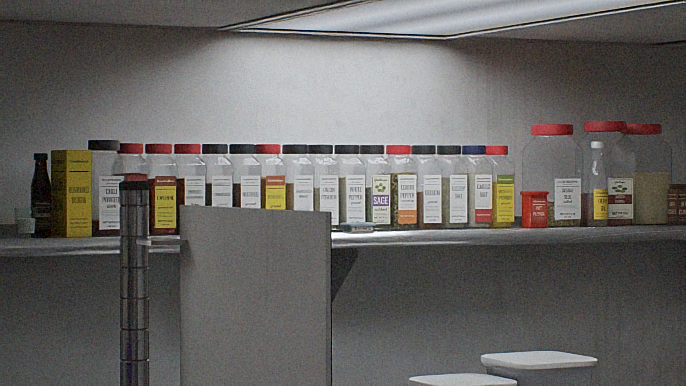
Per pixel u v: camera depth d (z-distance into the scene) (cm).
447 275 398.1
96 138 359.3
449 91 397.9
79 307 358.0
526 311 408.0
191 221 132.0
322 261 109.9
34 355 353.7
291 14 333.4
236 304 123.6
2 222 350.4
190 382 132.5
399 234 358.7
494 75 403.4
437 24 363.6
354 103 386.7
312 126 382.0
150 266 365.0
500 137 404.3
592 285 416.6
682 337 429.0
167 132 366.5
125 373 134.9
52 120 355.0
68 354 357.0
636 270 422.5
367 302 388.7
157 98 365.4
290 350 114.7
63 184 329.6
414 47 393.6
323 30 378.0
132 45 362.7
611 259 419.0
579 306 414.9
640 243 422.9
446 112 397.6
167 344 366.9
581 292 415.1
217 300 127.1
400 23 360.9
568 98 412.9
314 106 382.2
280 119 378.5
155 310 365.6
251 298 121.0
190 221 132.2
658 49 424.9
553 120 411.0
